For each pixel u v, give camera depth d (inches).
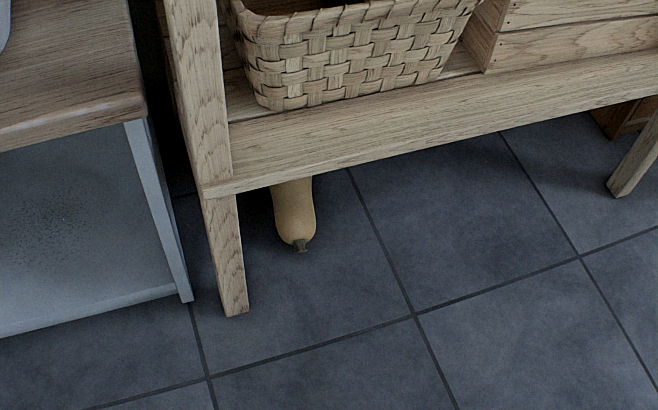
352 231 38.46
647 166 38.83
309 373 32.57
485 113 26.96
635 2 27.45
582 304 36.15
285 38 21.87
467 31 29.03
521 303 35.99
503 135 44.57
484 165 42.60
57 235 33.60
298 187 36.96
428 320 34.98
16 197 35.00
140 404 30.73
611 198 41.58
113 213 34.82
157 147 36.65
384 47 24.35
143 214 34.93
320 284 36.01
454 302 35.80
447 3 22.86
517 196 41.08
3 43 20.62
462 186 41.29
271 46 22.20
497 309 35.66
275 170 24.13
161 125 42.93
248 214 38.73
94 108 19.39
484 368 33.29
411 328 34.61
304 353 33.27
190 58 18.12
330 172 41.27
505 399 32.19
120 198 35.51
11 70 20.24
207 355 32.77
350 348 33.63
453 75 28.44
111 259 32.94
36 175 36.13
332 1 29.04
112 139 38.30
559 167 43.02
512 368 33.36
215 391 31.55
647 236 39.70
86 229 34.01
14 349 31.86
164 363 32.27
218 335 33.56
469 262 37.59
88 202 35.17
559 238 39.14
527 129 45.16
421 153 42.87
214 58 18.48
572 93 28.34
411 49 25.15
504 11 25.40
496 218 39.81
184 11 16.62
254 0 30.76
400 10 22.36
